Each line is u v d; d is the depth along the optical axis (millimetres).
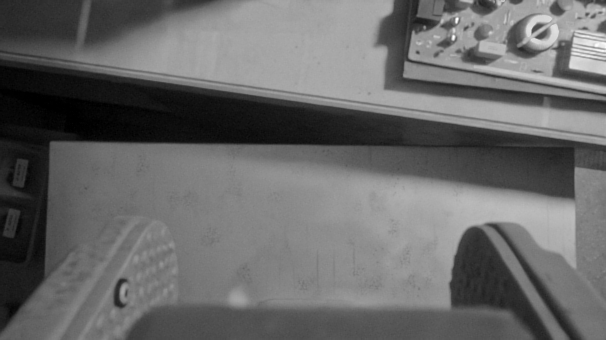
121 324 86
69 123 1115
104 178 479
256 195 476
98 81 756
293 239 474
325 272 472
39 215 654
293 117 627
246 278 473
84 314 75
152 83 409
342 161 477
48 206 478
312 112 566
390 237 473
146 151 480
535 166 475
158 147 480
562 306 76
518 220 472
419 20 376
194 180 478
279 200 476
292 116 619
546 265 87
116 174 479
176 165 479
